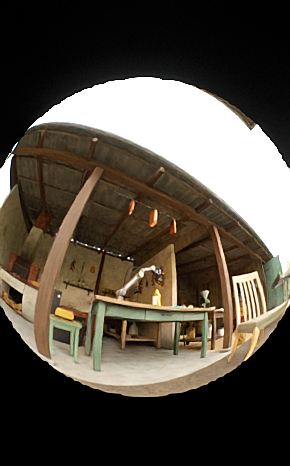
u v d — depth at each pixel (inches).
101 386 13.64
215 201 84.68
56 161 69.31
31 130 34.86
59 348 37.47
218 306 173.59
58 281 146.06
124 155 66.09
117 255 207.90
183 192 84.03
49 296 28.13
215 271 206.11
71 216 43.16
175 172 71.37
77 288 155.12
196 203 90.75
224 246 140.24
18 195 86.03
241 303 121.48
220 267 76.59
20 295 76.63
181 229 122.90
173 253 131.98
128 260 214.62
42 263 144.28
